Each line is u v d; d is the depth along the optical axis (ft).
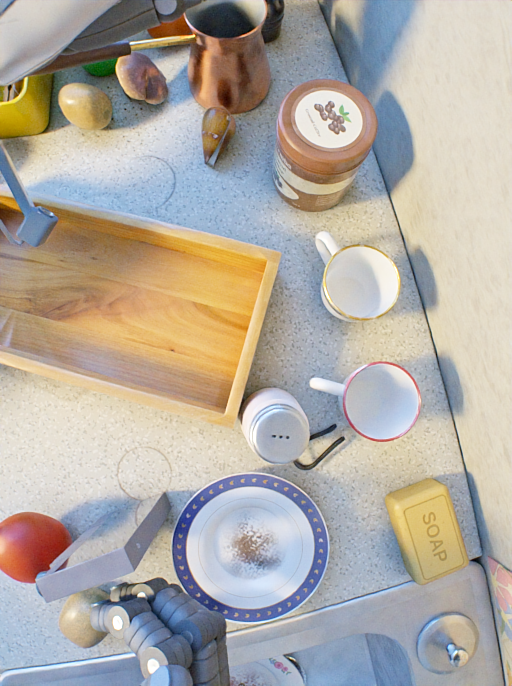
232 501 1.038
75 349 1.074
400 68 0.931
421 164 0.979
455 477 1.123
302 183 1.017
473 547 1.105
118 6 0.579
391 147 1.108
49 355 1.069
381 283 1.075
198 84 1.109
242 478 1.037
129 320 1.087
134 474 1.083
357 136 0.900
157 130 1.183
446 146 0.853
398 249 1.180
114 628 0.681
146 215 1.155
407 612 1.085
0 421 1.078
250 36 0.931
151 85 1.113
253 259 1.004
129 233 1.051
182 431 1.101
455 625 1.064
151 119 1.185
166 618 0.734
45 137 1.165
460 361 1.041
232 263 1.092
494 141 0.698
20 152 1.157
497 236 0.771
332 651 1.595
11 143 1.159
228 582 1.026
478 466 1.060
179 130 1.186
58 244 1.098
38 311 1.078
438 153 0.892
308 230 1.172
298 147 0.888
